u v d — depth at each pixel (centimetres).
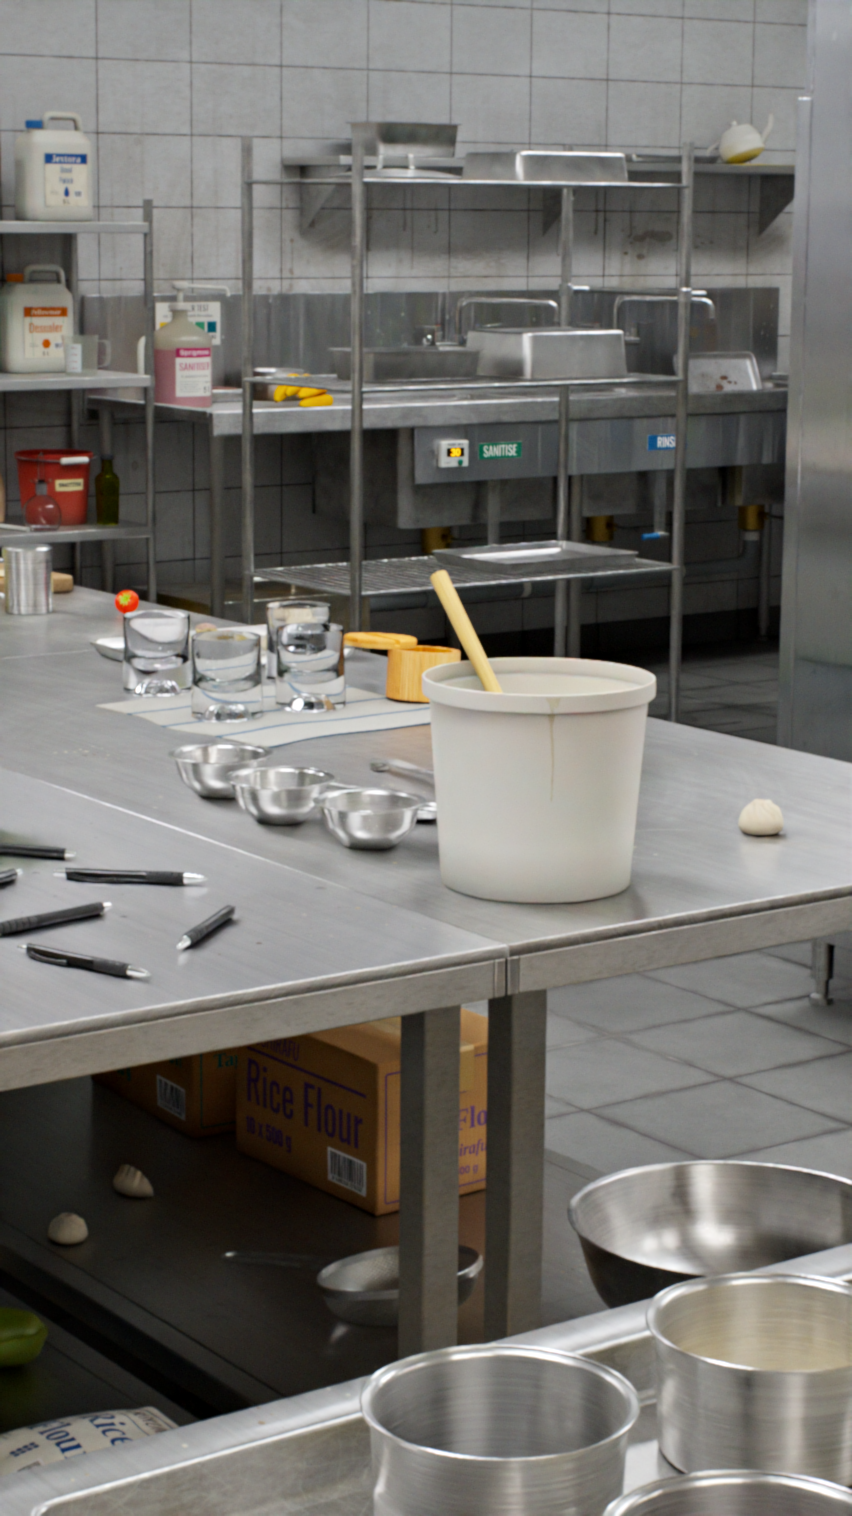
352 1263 316.0
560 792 250.2
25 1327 294.1
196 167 806.3
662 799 298.1
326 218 834.2
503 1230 248.3
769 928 256.2
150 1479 138.5
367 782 305.5
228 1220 339.6
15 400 785.2
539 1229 249.5
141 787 301.8
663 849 274.8
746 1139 439.9
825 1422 143.5
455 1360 144.2
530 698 247.4
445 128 825.7
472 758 251.4
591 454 817.3
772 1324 155.2
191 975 228.2
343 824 271.3
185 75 799.6
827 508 494.7
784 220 937.1
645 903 253.3
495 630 894.8
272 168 820.8
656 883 260.9
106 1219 339.5
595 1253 294.2
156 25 791.8
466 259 865.6
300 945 237.8
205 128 806.0
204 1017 222.3
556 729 248.6
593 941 244.3
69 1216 331.8
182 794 298.4
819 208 488.6
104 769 311.2
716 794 300.9
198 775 294.1
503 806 251.0
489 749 250.2
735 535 946.8
